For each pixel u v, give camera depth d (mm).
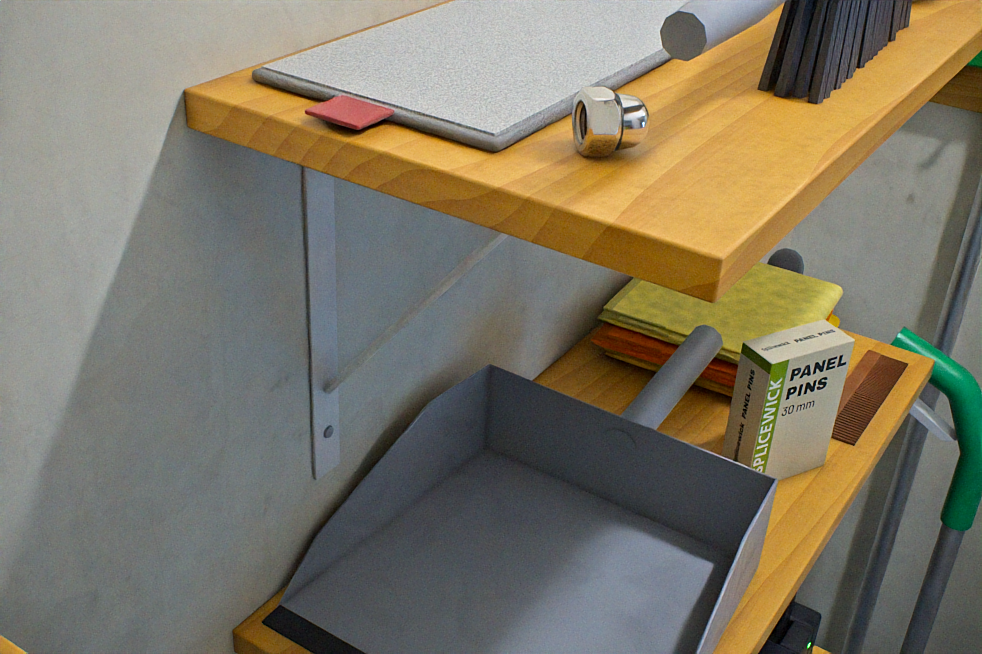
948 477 1421
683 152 456
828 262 1394
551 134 466
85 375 497
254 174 547
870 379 912
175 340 538
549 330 891
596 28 575
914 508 1466
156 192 498
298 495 668
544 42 550
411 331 716
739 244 389
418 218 681
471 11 590
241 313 572
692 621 672
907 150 1285
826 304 926
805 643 1061
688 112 496
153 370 532
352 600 677
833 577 1580
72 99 445
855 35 538
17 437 476
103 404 512
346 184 611
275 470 640
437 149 446
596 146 439
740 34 603
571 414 747
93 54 446
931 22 643
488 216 425
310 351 629
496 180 423
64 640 540
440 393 774
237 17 505
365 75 496
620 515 749
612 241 399
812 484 797
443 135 454
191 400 561
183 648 621
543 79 503
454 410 754
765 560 727
